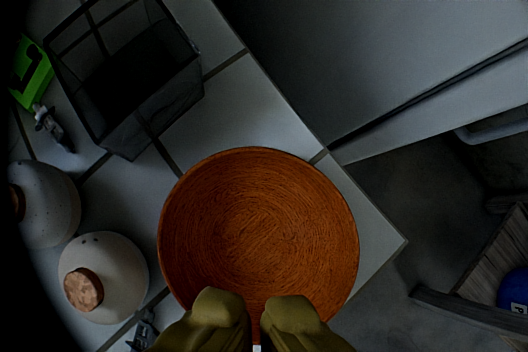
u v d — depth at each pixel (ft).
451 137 4.492
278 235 0.720
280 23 1.482
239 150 0.588
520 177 4.012
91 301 0.317
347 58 1.292
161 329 0.548
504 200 4.212
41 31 0.526
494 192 4.579
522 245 3.730
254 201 0.704
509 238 3.657
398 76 1.151
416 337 3.646
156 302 0.564
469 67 0.917
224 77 0.768
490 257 3.477
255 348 0.639
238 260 0.664
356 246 0.645
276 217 0.724
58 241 0.396
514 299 3.122
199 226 0.617
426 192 4.185
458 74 0.979
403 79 1.143
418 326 3.697
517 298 3.087
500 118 3.663
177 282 0.496
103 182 0.573
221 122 0.743
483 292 3.335
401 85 1.171
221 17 0.793
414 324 3.682
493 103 0.936
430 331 3.747
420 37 0.966
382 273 3.681
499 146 3.949
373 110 1.403
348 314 3.380
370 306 3.515
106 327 0.475
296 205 0.722
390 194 3.964
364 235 0.838
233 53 0.791
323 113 1.767
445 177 4.361
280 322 0.282
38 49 0.497
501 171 4.202
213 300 0.273
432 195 4.213
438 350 3.722
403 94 1.196
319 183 0.670
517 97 0.861
